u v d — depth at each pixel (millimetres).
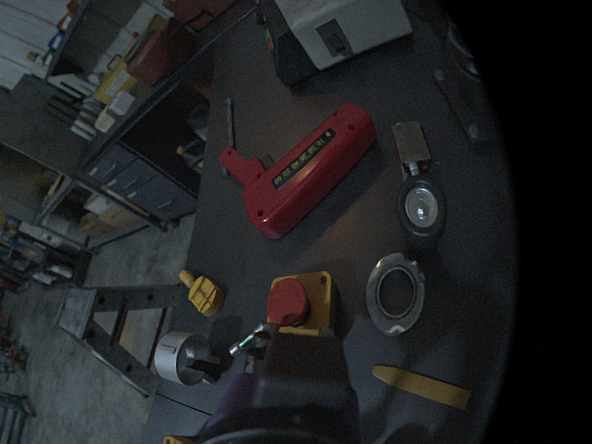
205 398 306
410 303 125
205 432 75
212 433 69
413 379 97
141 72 768
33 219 3082
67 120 1887
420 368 95
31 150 1723
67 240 3233
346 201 219
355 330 174
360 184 204
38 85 1787
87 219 3123
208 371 300
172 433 324
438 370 75
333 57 226
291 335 84
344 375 52
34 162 2681
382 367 132
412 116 128
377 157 183
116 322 1100
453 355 63
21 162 2608
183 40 770
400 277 141
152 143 1523
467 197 63
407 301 128
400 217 127
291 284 188
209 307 343
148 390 1160
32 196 2640
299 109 312
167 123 1617
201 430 287
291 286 188
